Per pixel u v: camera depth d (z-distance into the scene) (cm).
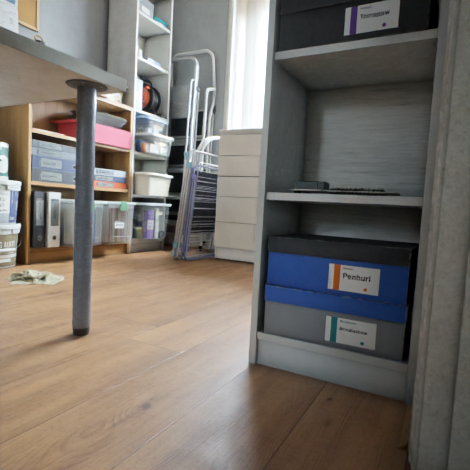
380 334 84.6
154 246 320.7
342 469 60.1
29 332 112.7
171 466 58.7
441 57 76.1
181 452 62.1
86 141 107.6
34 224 221.7
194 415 73.2
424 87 102.2
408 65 92.3
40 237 230.4
